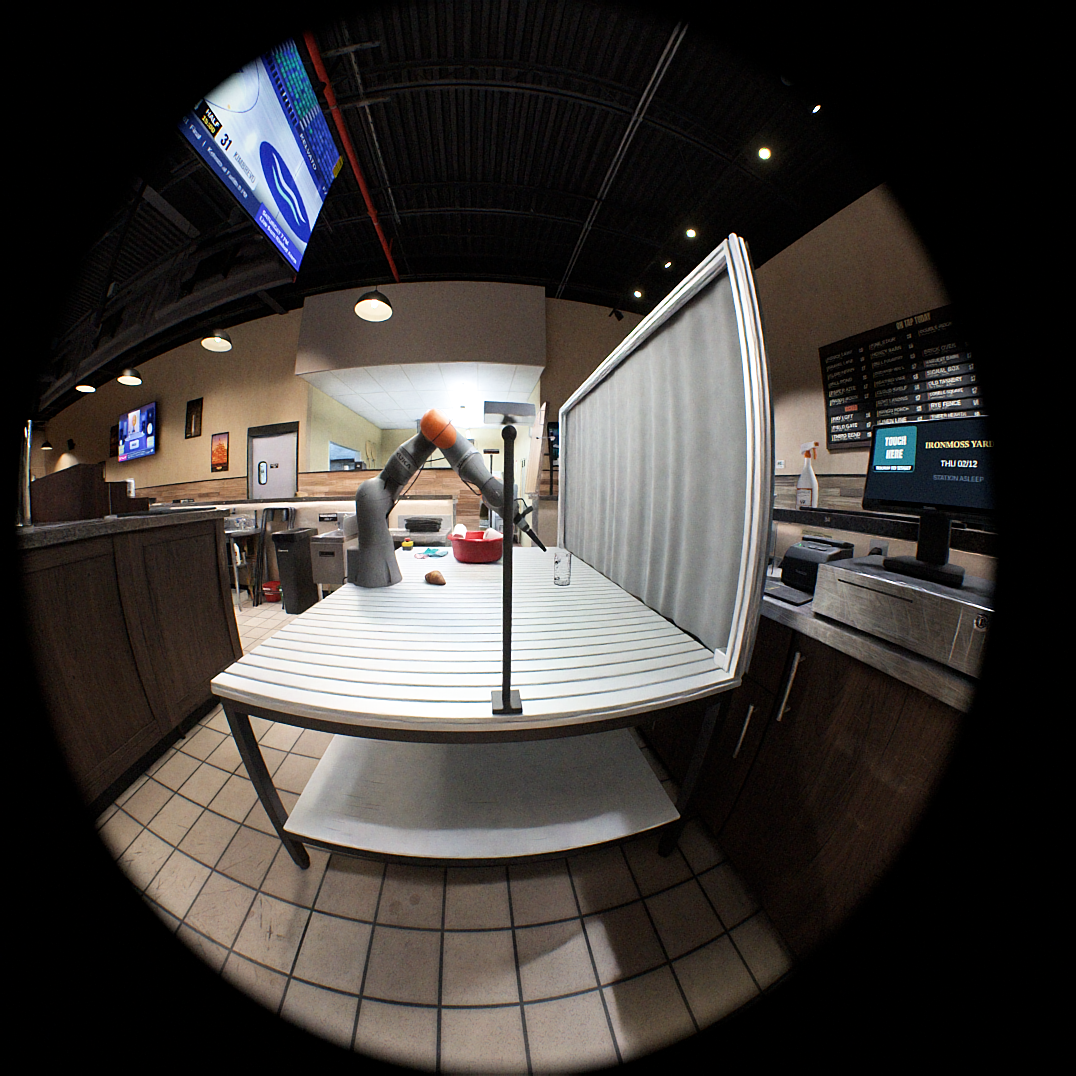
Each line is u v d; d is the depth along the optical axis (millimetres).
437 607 1030
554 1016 241
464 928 471
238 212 933
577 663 678
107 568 540
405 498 2875
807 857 281
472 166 2330
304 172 896
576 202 2807
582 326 4495
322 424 4760
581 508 1842
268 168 670
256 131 482
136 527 676
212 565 1177
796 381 2483
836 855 218
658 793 699
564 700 543
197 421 3888
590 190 2591
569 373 4569
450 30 750
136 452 3551
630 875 599
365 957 341
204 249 966
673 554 897
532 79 1250
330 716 468
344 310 3670
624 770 813
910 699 193
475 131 1859
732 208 2214
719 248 481
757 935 282
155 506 2484
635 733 1247
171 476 3925
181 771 642
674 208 2555
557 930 465
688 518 813
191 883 298
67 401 2865
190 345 3658
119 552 599
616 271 4111
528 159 2212
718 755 674
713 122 1238
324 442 4892
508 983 328
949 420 191
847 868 179
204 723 945
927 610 192
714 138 1409
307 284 3896
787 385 2631
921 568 246
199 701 947
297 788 824
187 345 3643
